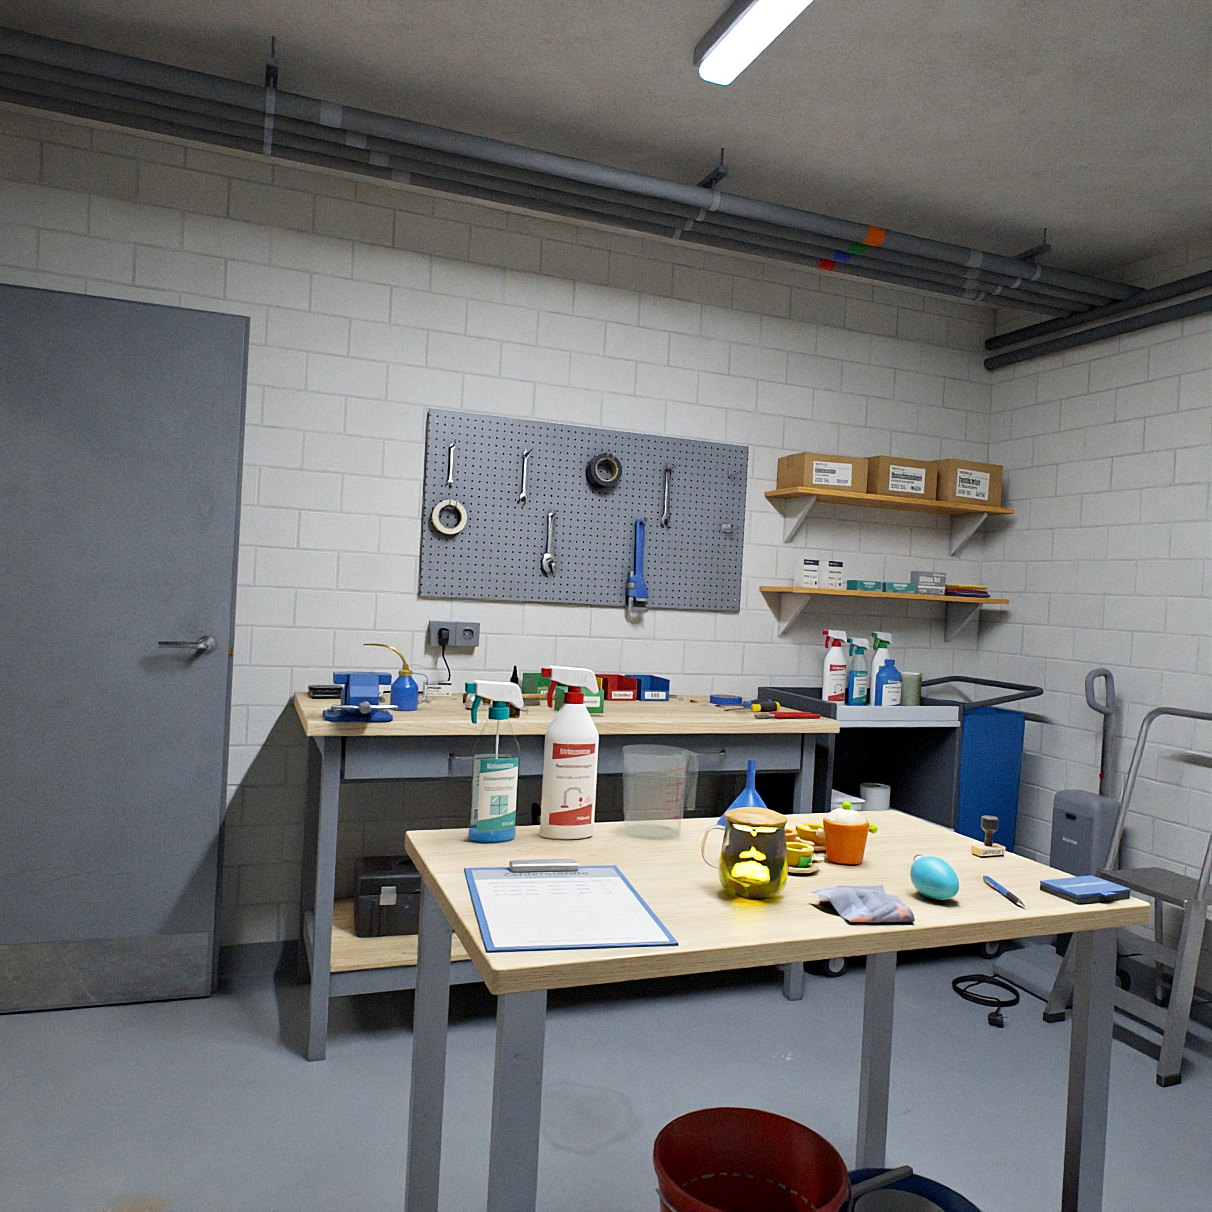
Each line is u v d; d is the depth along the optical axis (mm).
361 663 3105
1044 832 3658
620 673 3442
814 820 1834
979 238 3259
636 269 3420
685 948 1134
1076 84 2282
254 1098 2304
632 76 2351
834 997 3074
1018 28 2076
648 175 2654
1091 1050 1421
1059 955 3319
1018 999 3107
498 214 3230
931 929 1261
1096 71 2224
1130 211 2979
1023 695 3438
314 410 3030
